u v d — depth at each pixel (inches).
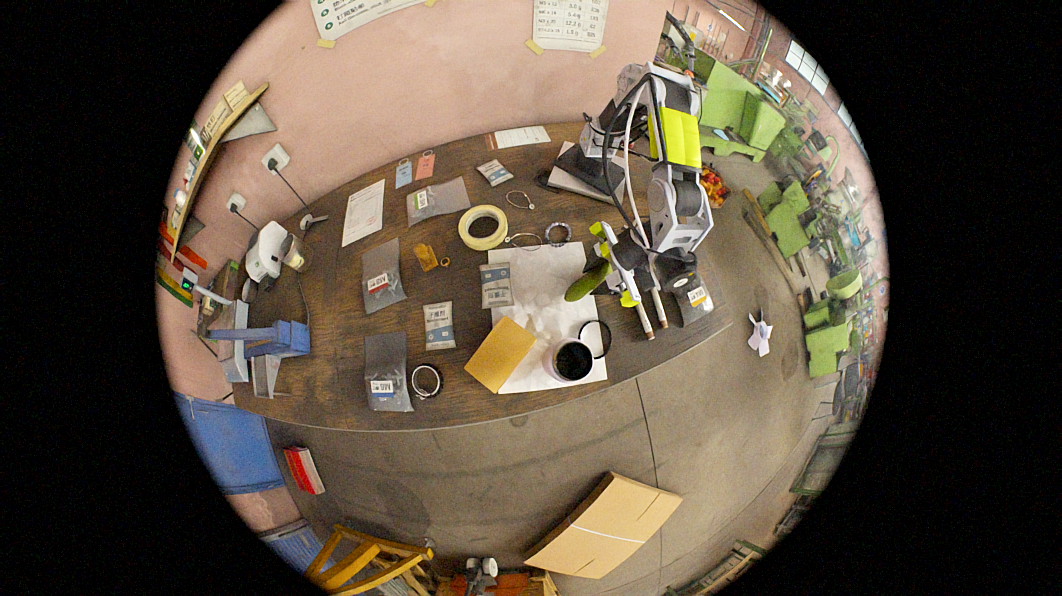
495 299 17.76
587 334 16.93
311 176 20.25
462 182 22.44
